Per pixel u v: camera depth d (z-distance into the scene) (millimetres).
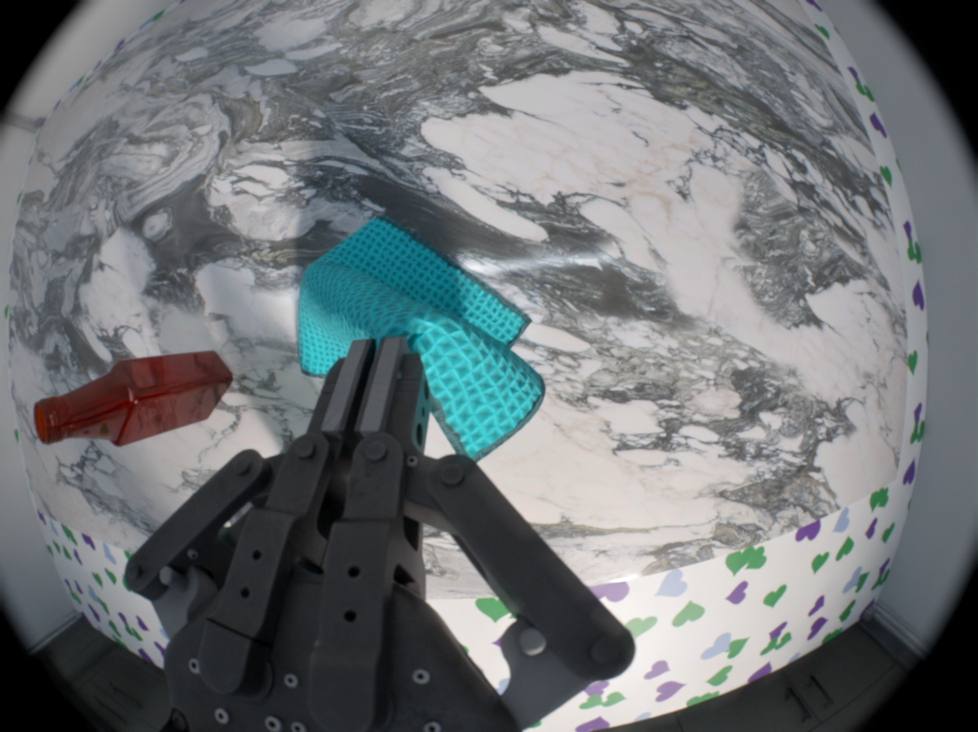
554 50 281
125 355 320
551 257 295
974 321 174
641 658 320
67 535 358
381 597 63
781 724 499
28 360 336
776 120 273
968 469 174
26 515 340
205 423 319
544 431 305
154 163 304
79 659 574
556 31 279
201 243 307
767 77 268
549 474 307
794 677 657
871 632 604
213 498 84
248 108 296
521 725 52
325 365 301
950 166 153
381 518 79
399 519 81
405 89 290
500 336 298
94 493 339
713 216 286
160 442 324
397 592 70
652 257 292
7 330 342
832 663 609
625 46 277
